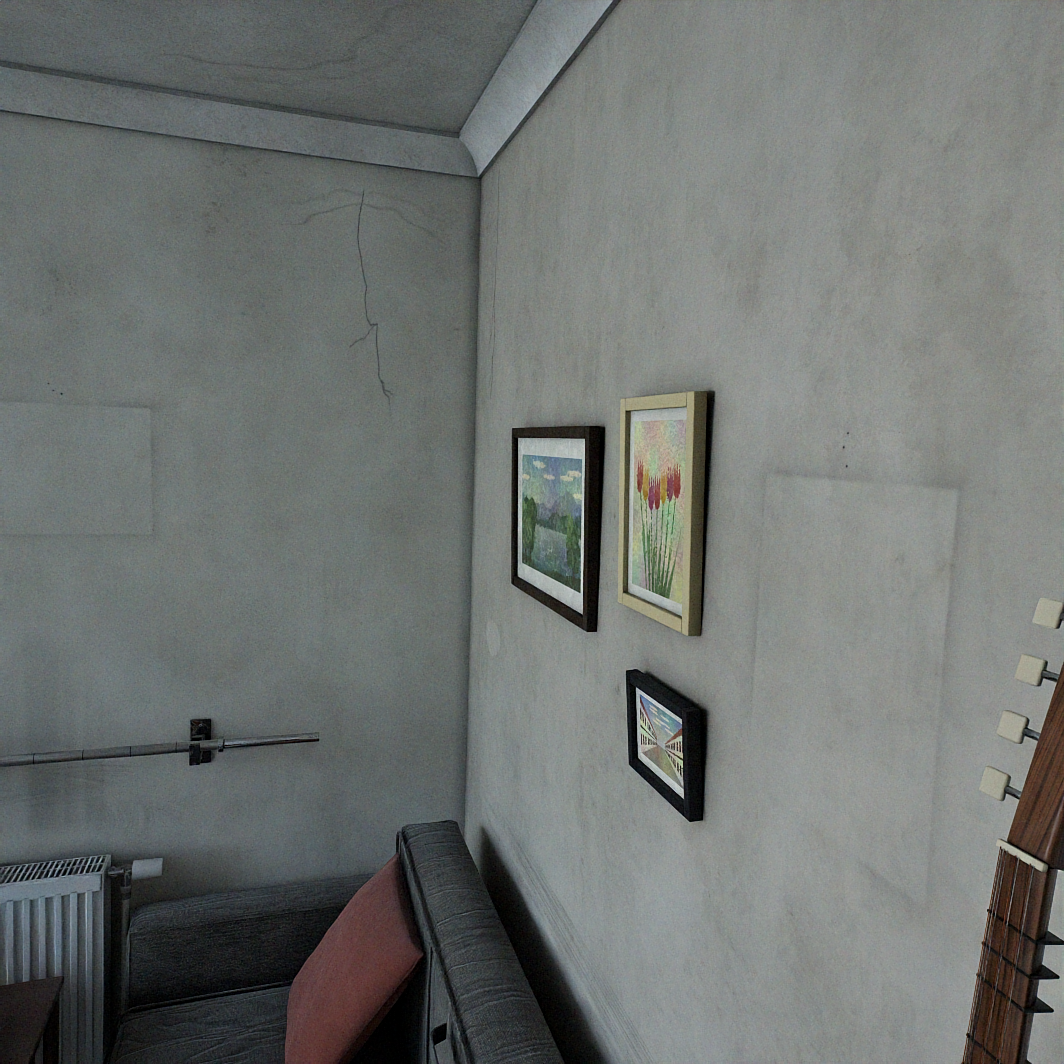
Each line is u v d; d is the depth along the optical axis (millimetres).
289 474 2251
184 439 2168
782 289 934
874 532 790
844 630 831
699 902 1117
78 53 1845
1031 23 637
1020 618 638
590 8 1452
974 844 681
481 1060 1386
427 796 2464
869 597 796
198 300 2141
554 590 1660
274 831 2347
